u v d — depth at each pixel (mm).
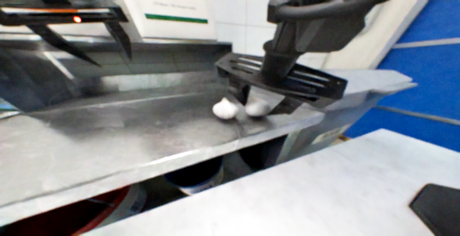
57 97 364
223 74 153
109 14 197
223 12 497
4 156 145
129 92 475
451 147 662
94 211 503
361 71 368
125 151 145
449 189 177
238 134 170
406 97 738
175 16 305
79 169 121
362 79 298
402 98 753
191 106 296
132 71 500
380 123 885
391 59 742
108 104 337
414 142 287
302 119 207
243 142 170
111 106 322
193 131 183
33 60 337
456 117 618
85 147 155
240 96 184
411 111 738
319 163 239
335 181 203
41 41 236
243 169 681
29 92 303
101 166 124
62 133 193
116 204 376
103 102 346
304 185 198
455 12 538
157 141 162
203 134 174
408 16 580
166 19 302
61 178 112
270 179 211
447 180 197
